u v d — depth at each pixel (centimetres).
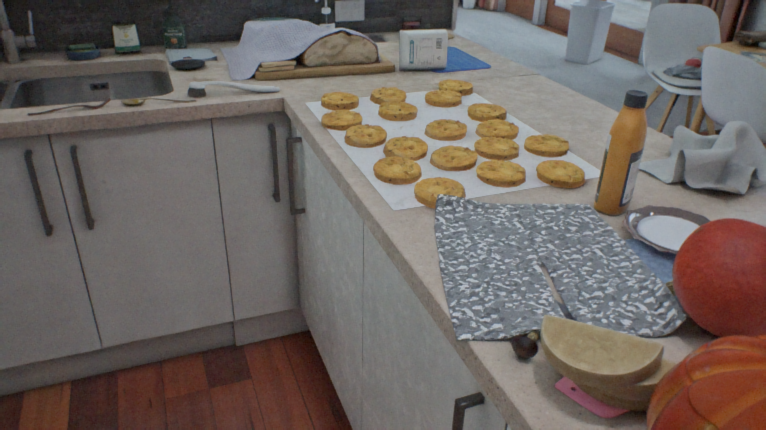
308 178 166.6
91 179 163.9
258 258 194.3
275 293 202.9
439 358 98.5
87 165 161.8
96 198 166.7
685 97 479.3
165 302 189.2
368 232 123.5
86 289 177.7
